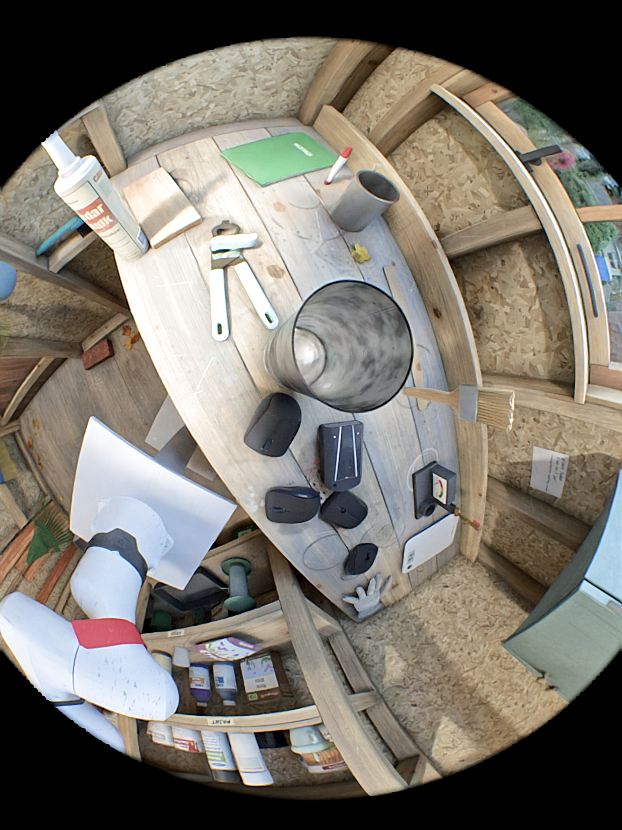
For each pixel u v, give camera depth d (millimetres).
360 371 245
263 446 329
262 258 288
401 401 417
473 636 354
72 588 119
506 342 323
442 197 235
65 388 784
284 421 318
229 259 262
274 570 612
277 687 339
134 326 880
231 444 339
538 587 328
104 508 291
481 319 353
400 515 492
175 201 199
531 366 289
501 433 432
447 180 194
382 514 471
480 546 629
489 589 476
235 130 170
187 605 745
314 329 320
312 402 364
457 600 515
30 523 504
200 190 217
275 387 341
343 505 394
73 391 811
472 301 348
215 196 230
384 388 189
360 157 229
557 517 274
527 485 385
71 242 214
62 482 848
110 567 185
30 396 640
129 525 281
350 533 455
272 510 373
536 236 140
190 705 253
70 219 156
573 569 128
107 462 308
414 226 283
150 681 73
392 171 220
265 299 291
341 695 199
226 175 219
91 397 866
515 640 157
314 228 296
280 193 260
